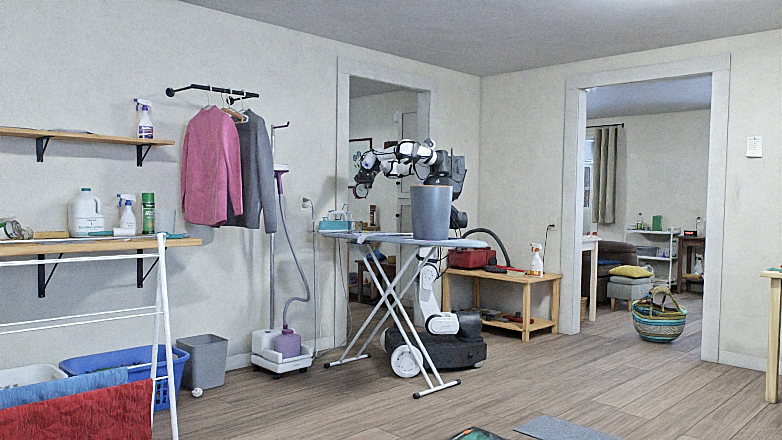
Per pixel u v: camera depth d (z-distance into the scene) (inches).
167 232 118.06
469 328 156.12
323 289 170.66
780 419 121.74
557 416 121.56
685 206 294.73
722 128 161.12
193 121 133.83
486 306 219.09
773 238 153.86
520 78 206.57
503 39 166.04
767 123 154.23
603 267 246.78
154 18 133.05
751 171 157.07
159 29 133.95
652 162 305.64
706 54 164.18
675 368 157.55
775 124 152.97
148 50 132.42
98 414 67.75
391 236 140.19
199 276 143.44
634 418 121.08
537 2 134.25
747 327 158.58
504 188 212.30
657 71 172.95
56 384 70.92
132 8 129.57
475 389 137.88
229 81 146.78
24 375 114.52
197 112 141.23
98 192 126.29
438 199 130.82
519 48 175.76
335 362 155.01
